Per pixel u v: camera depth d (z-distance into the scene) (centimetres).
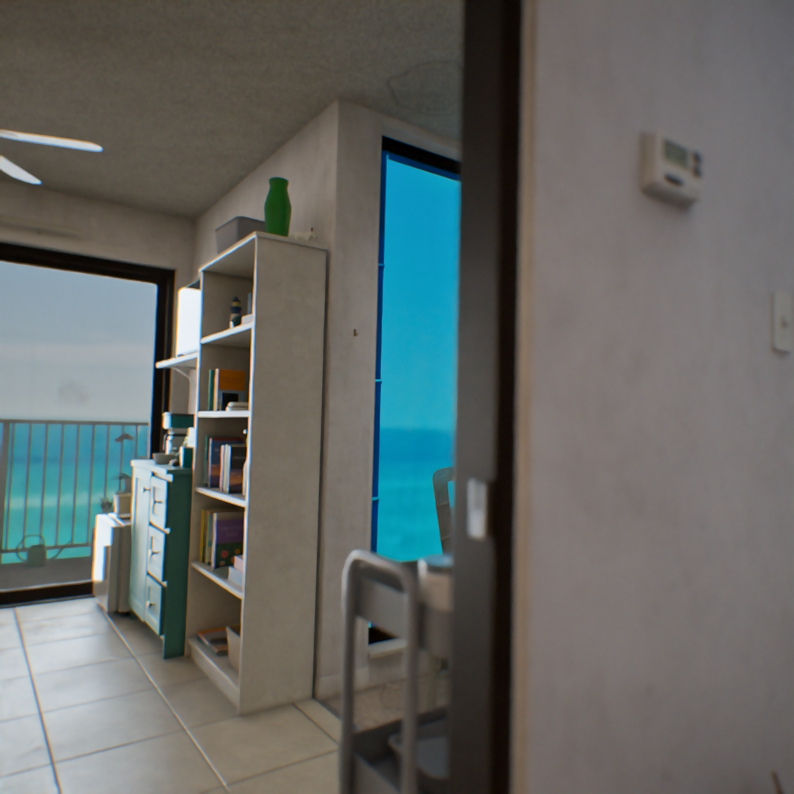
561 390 84.7
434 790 110.8
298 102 263.8
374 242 267.4
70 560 480.0
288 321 246.2
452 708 84.2
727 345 109.5
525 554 80.8
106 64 240.2
